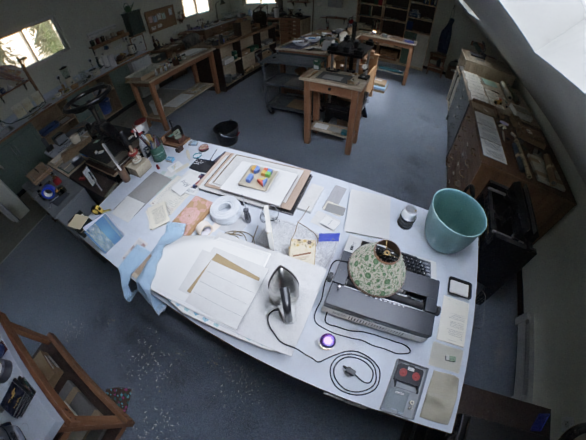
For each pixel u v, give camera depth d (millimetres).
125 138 1517
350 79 2379
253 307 970
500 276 1467
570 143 1101
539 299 1509
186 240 1181
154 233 1311
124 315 1811
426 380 845
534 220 1196
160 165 1675
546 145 1710
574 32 502
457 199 1181
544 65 639
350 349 949
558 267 1402
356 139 3066
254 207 1407
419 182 2692
